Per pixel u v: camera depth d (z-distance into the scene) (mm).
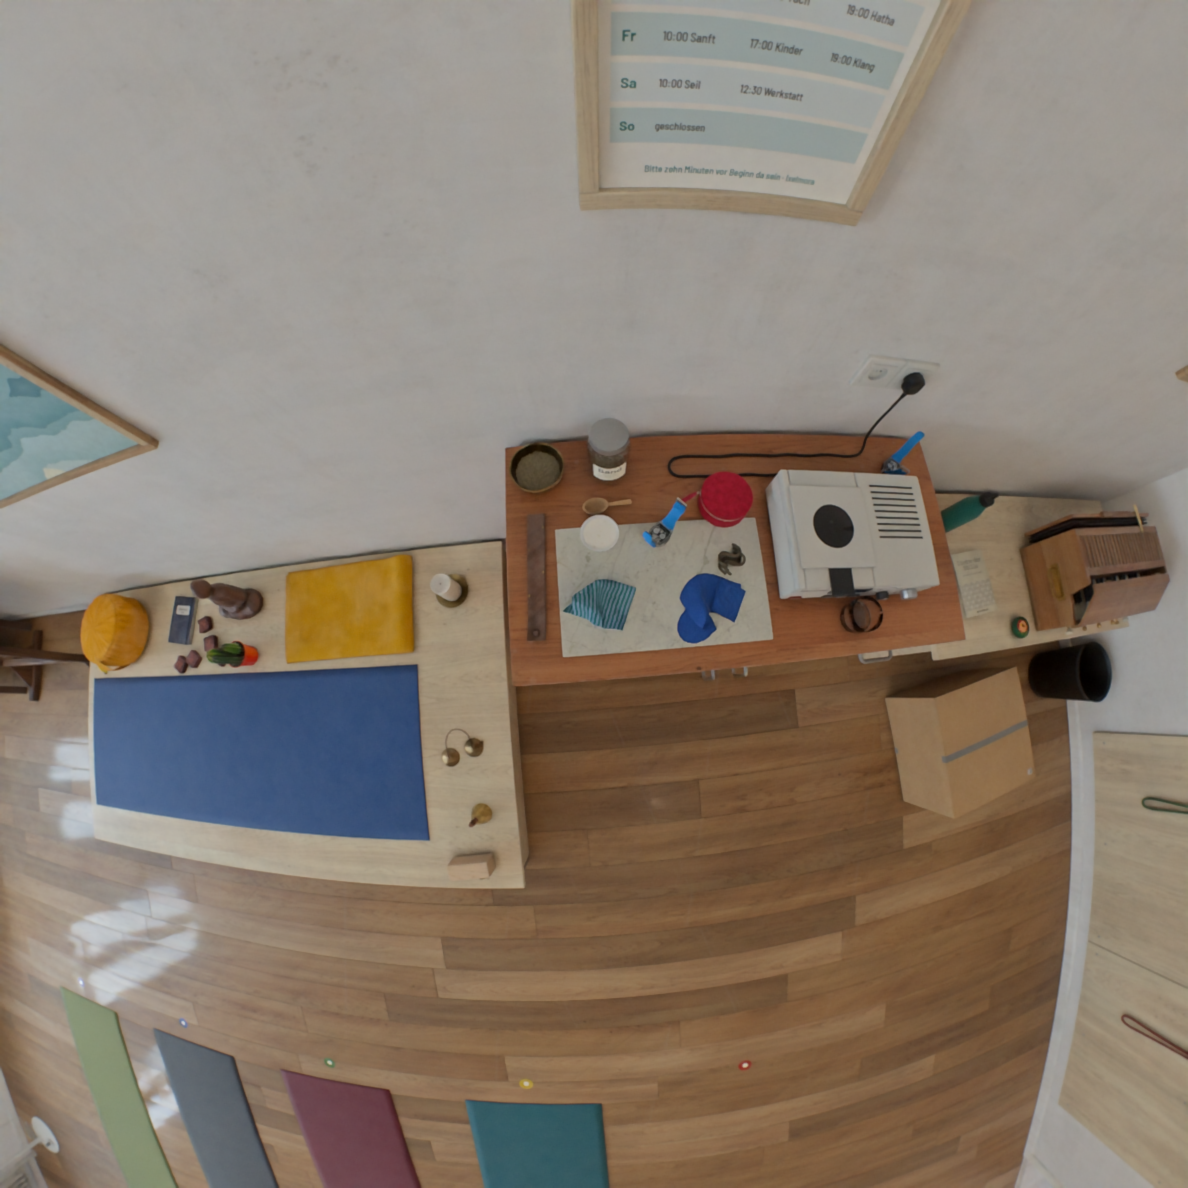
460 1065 1333
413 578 1470
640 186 369
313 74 209
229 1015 1332
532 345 628
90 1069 1177
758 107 275
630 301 552
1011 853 1455
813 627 832
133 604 1378
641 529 863
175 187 257
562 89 266
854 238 424
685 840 1509
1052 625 1075
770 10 187
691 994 1397
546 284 510
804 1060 1322
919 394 754
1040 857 1443
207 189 274
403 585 1428
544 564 849
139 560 1216
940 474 1136
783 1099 1285
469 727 1387
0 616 1568
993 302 485
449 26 198
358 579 1450
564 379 720
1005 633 1146
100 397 490
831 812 1516
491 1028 1370
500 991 1403
